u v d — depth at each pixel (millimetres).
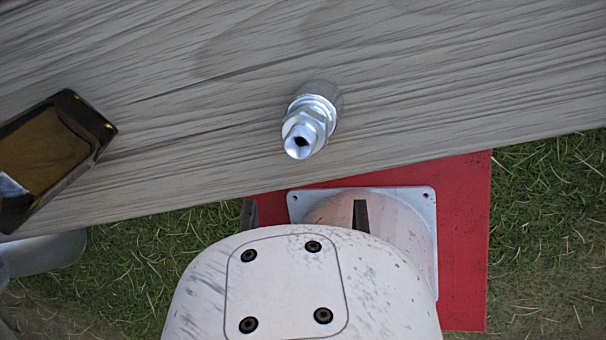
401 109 236
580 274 1139
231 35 234
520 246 1133
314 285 114
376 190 411
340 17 220
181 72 248
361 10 216
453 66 221
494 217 1109
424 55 221
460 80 223
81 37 249
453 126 235
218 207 1246
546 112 223
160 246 1355
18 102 277
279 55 234
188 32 237
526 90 220
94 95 265
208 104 254
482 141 236
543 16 203
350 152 252
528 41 209
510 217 1101
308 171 263
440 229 424
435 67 222
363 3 215
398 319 113
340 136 249
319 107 217
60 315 1602
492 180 1056
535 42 209
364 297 114
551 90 218
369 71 229
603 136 971
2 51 263
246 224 153
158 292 1451
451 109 231
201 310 115
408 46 220
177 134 267
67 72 261
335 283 115
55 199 309
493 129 232
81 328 1613
